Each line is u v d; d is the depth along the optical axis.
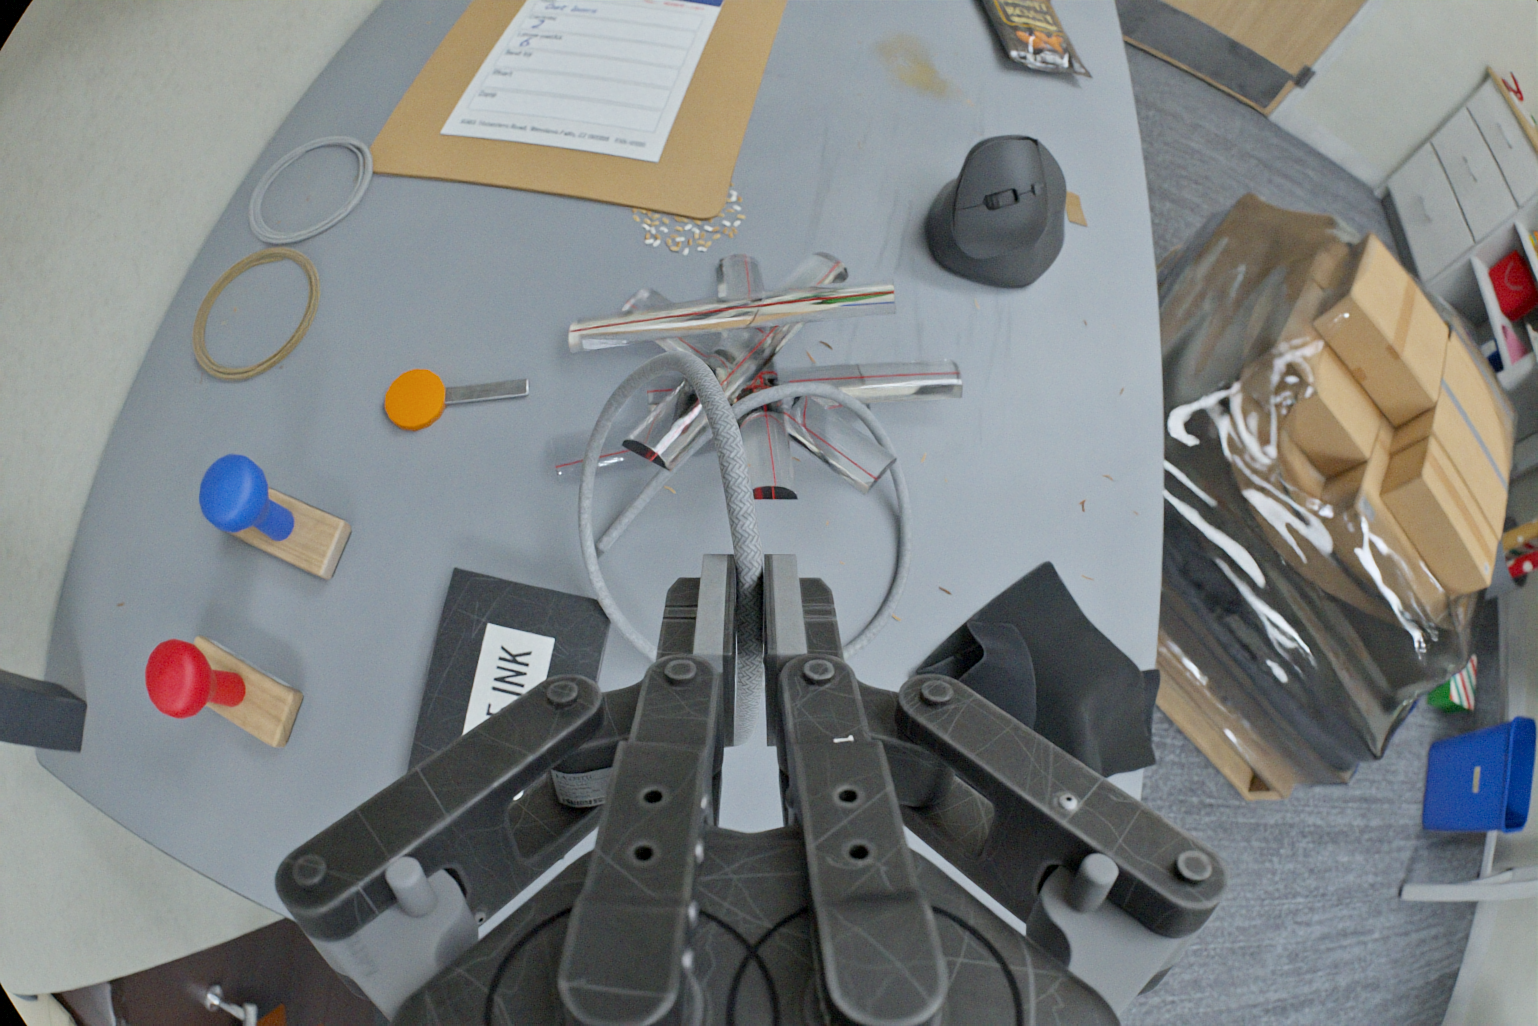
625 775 0.090
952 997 0.068
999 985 0.069
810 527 0.349
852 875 0.078
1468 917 1.272
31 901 0.203
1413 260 1.902
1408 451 0.929
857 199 0.413
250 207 0.350
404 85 0.395
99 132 0.213
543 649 0.300
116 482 0.294
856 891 0.075
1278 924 1.208
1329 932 1.215
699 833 0.085
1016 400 0.389
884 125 0.437
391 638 0.303
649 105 0.408
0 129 0.126
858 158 0.424
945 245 0.393
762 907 0.080
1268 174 1.902
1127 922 0.082
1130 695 0.331
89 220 0.234
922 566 0.352
